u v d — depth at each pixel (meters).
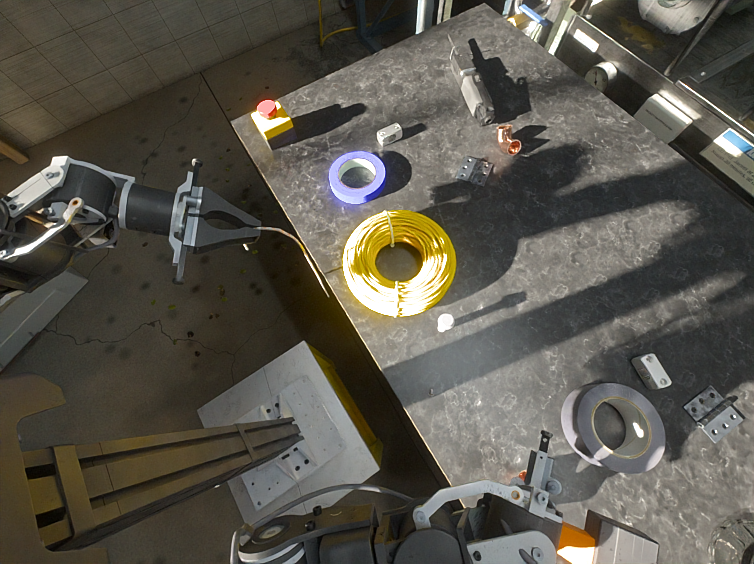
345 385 1.259
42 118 1.741
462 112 0.745
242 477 0.736
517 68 0.788
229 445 0.436
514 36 0.830
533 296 0.579
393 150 0.716
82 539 0.227
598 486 0.471
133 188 0.365
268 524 0.299
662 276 0.579
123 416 1.262
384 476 1.141
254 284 1.435
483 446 0.498
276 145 0.729
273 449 0.560
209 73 1.958
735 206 0.622
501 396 0.522
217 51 1.926
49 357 1.365
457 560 0.238
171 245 0.389
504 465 0.487
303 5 1.966
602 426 0.499
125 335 1.382
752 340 0.531
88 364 1.345
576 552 0.285
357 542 0.254
